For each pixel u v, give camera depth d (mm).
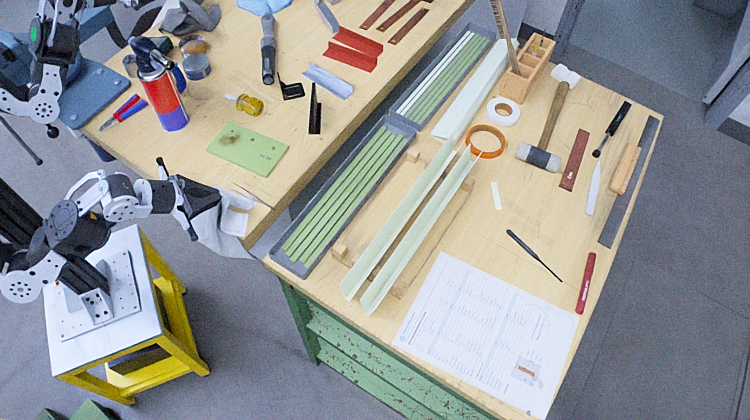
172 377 1443
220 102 1064
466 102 1094
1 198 797
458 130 1046
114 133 1021
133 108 1043
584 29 2557
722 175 2005
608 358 1579
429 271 894
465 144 1056
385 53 1147
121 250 1288
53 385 1532
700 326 1628
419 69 1362
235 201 854
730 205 1916
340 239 931
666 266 1764
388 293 872
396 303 861
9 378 1540
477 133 1074
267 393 1536
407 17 1227
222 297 1717
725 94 2035
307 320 1205
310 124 1012
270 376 1566
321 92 1075
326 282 884
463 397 863
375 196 984
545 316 843
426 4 1260
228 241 936
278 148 976
